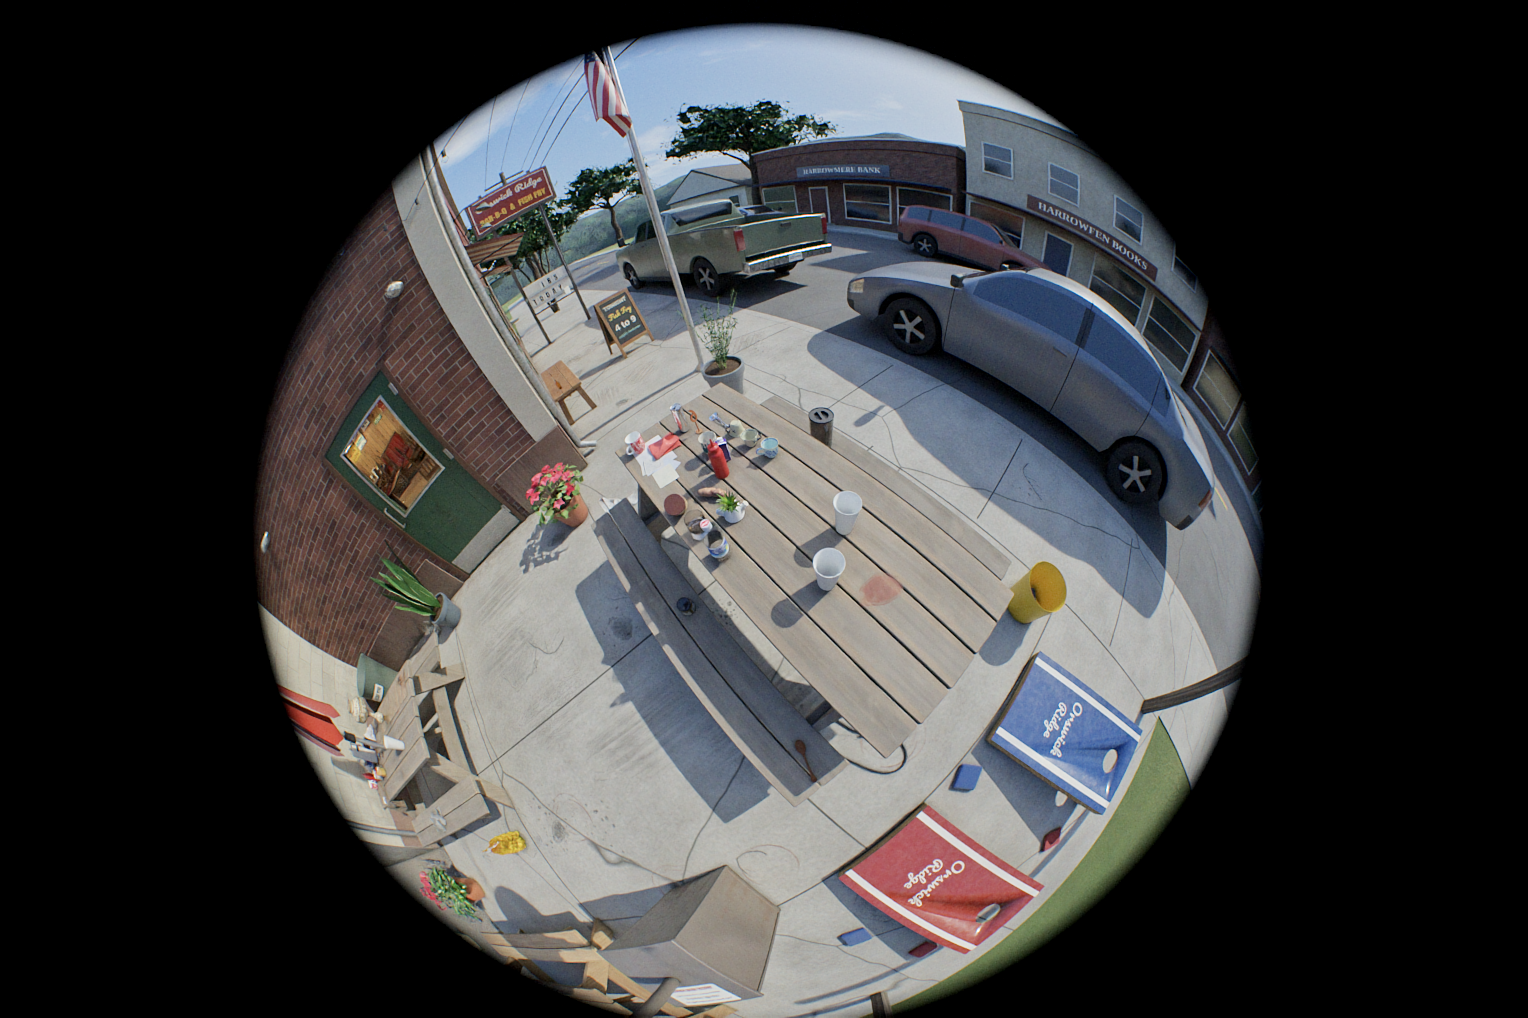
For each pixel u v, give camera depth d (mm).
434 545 1853
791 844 1076
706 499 1313
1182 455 765
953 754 1184
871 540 1106
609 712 1577
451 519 1906
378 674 1302
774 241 3559
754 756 1045
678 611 1416
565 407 2999
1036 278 1337
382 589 1461
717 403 1652
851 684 870
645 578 1529
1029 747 971
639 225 4517
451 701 1631
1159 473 1091
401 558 1585
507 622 1985
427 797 1009
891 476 1623
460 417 1571
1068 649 1267
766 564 1123
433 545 1844
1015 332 1774
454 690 1688
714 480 1360
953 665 832
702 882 883
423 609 1690
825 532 1152
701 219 4185
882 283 2495
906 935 511
